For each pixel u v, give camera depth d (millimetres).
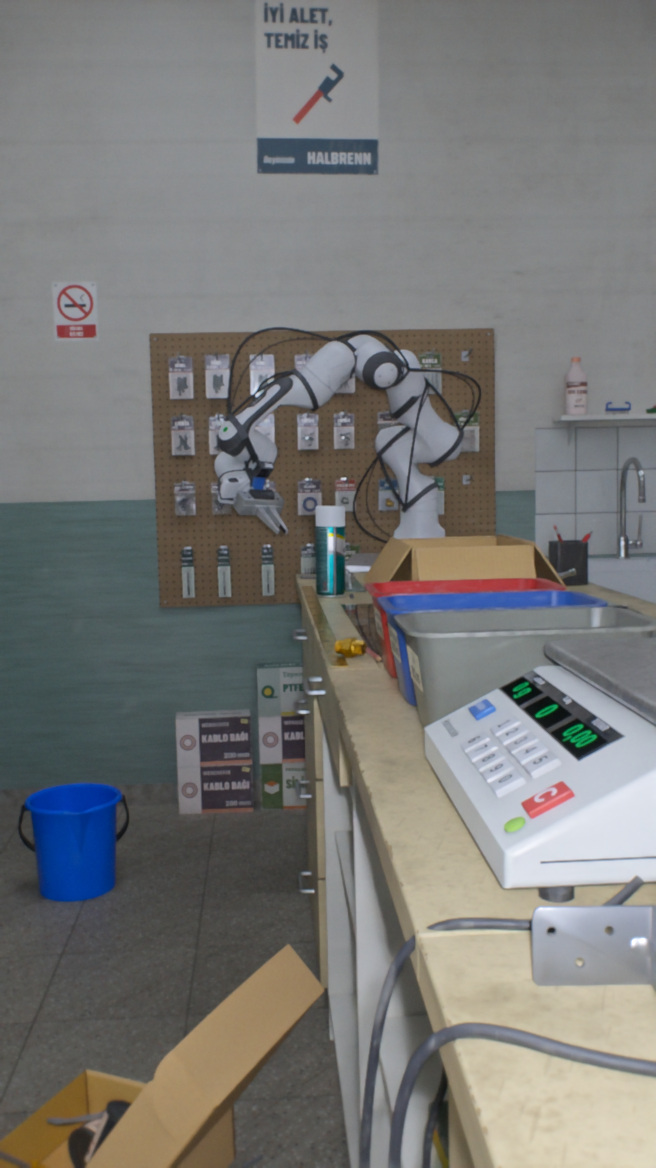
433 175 3668
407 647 1054
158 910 2888
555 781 667
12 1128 1930
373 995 1415
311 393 2785
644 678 748
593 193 3707
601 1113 418
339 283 3683
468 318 3722
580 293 3738
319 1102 1988
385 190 3663
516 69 3650
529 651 961
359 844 1393
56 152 3584
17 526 3696
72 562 3720
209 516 3710
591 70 3666
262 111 3611
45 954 2636
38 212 3599
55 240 3611
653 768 615
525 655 962
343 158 3642
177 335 3643
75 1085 1915
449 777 790
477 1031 465
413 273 3696
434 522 3061
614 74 3672
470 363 3714
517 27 3637
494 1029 462
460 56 3635
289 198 3645
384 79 3626
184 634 3769
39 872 2994
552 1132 407
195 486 3697
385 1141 1436
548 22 3642
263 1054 1522
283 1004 1623
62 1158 1838
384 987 603
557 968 520
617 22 3656
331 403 3698
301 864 3204
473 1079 444
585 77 3667
